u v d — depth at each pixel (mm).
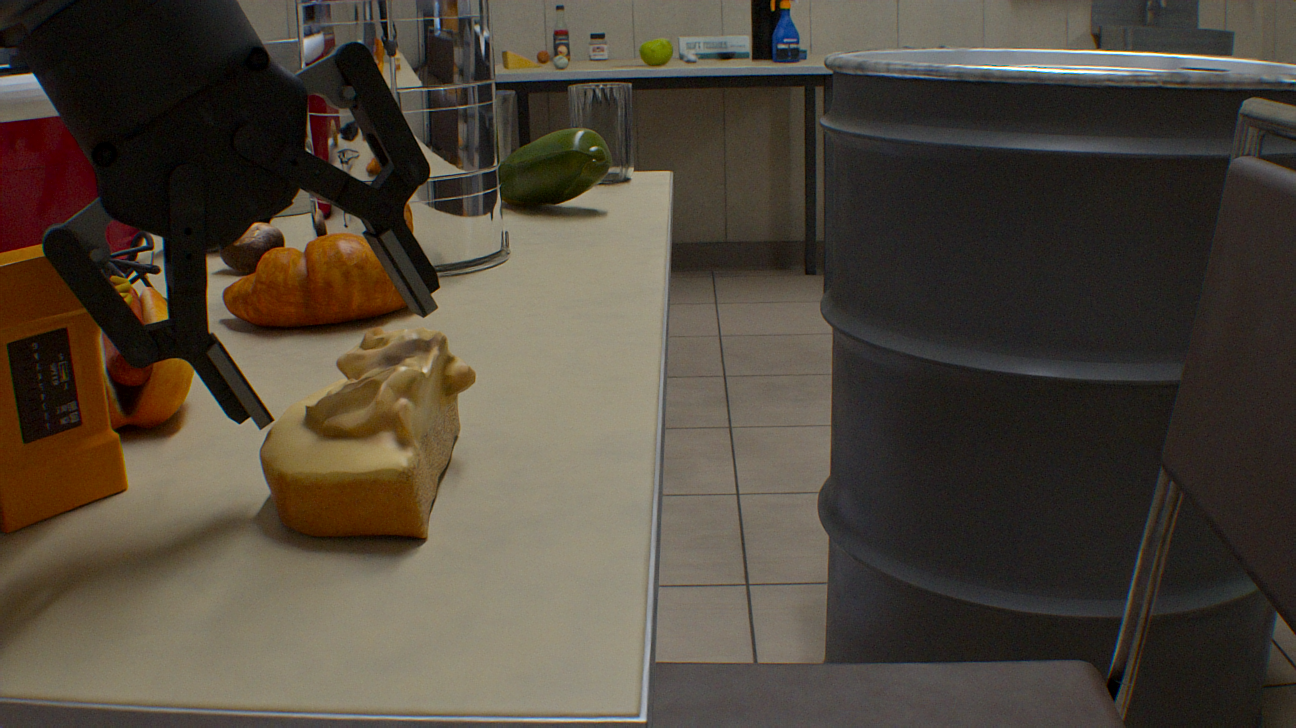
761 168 4370
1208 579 1330
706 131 4345
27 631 380
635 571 416
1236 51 4159
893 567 1453
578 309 774
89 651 368
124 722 339
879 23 4212
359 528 442
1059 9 4162
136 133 424
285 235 1075
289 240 1050
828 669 895
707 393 3093
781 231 4427
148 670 357
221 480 508
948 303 1330
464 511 471
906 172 1339
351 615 391
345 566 426
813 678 884
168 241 460
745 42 4052
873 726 819
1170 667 1352
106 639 375
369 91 458
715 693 870
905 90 1317
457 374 510
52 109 841
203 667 359
